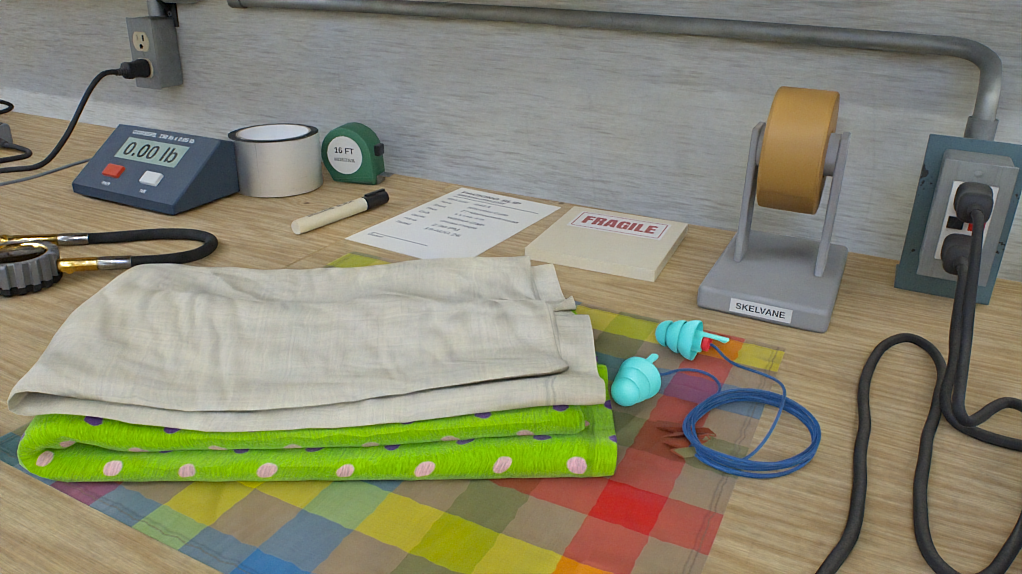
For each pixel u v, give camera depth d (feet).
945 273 2.089
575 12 2.731
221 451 1.439
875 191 2.544
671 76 2.718
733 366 1.861
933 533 1.334
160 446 1.400
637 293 2.246
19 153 3.593
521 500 1.402
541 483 1.447
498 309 1.690
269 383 1.503
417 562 1.256
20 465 1.458
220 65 3.676
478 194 3.084
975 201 1.889
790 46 2.503
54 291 2.190
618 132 2.884
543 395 1.444
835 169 2.067
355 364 1.565
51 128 4.072
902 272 2.286
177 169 2.858
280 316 1.659
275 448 1.439
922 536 1.294
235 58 3.616
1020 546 1.272
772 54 2.537
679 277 2.359
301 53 3.427
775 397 1.684
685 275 2.374
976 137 2.104
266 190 2.985
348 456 1.428
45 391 1.371
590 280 2.326
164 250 2.491
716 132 2.717
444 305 1.708
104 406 1.403
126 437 1.389
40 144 3.753
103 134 3.953
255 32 3.504
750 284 2.141
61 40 4.149
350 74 3.347
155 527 1.315
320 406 1.461
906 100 2.403
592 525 1.344
